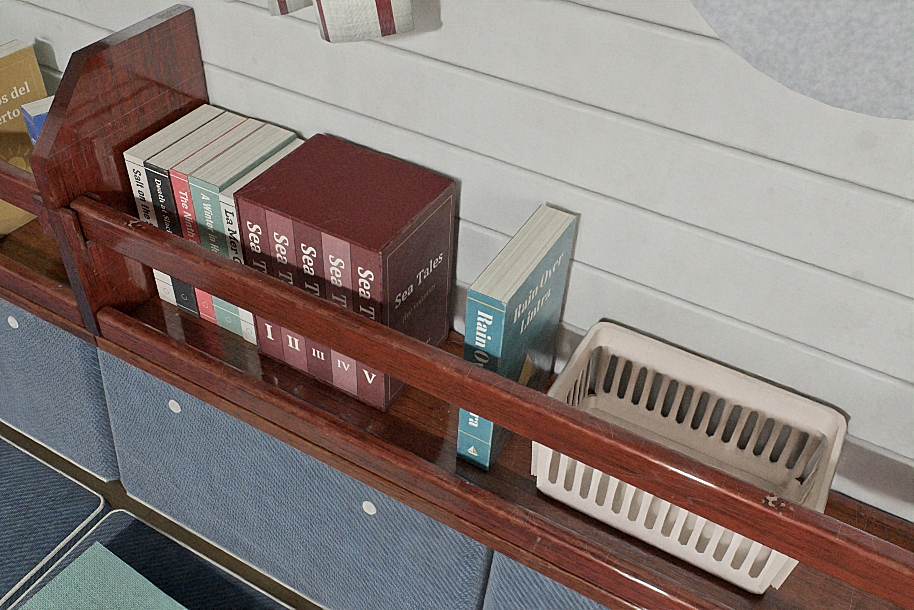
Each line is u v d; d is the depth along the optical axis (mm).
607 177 682
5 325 1232
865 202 589
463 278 833
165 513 1276
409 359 631
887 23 417
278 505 1105
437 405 802
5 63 885
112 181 790
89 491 1336
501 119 701
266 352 839
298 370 825
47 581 1216
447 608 1031
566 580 683
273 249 736
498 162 732
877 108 445
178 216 793
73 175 747
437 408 800
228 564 1356
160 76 795
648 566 684
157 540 1272
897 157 562
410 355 628
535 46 647
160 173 764
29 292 870
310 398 802
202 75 844
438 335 844
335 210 705
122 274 845
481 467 749
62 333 1164
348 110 786
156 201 793
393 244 679
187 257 702
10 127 918
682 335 738
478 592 1013
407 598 1063
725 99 597
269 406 760
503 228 769
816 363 686
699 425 790
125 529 1284
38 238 963
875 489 730
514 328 657
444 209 744
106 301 839
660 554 693
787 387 714
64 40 929
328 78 770
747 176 622
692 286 703
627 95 633
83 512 1304
